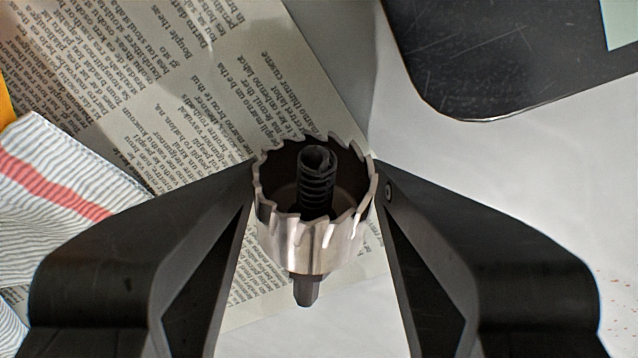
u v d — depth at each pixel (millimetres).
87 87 149
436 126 143
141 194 161
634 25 106
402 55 116
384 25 129
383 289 181
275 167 141
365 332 195
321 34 133
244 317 197
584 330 72
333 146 140
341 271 177
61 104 153
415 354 107
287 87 141
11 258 190
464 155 147
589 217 154
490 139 144
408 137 146
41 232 177
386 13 111
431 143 146
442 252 85
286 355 209
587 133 139
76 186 149
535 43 110
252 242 175
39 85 150
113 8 134
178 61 141
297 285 167
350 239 128
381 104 141
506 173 149
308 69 137
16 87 151
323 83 139
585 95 133
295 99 143
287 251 128
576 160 144
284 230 122
